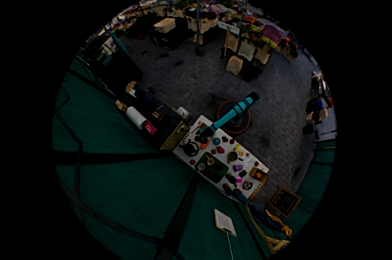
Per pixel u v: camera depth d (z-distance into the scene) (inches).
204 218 31.12
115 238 8.30
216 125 41.52
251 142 84.54
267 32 57.87
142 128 40.26
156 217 20.92
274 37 54.02
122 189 19.50
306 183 62.94
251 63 78.12
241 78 91.08
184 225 18.18
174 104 94.27
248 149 84.27
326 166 43.84
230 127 70.29
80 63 71.92
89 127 27.67
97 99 52.68
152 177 34.30
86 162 15.88
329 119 71.64
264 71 89.62
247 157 55.25
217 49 97.36
